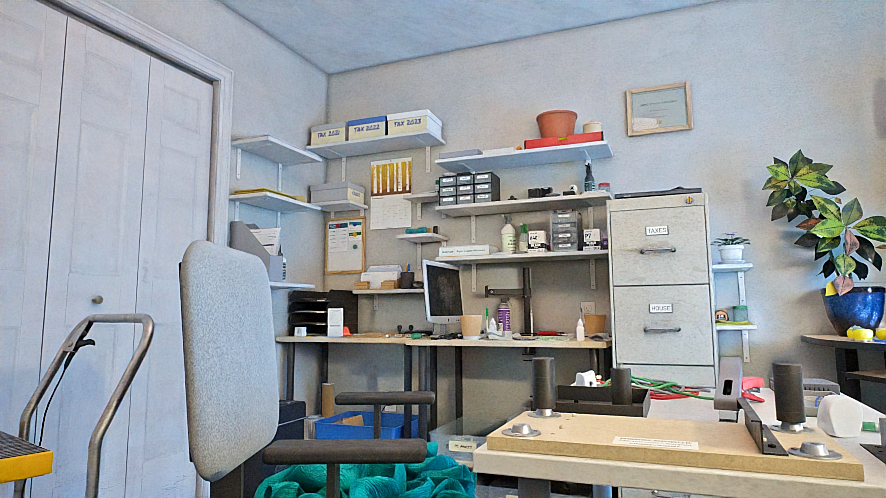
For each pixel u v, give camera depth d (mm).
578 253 2806
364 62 3626
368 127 3357
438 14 3050
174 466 2543
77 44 2225
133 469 2355
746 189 2796
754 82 2835
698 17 2968
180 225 2645
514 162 3152
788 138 2753
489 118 3340
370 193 3582
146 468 2411
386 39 3324
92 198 2252
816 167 2492
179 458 2571
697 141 2904
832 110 2697
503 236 3131
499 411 3128
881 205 2585
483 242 3270
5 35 1986
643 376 2234
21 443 1033
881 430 687
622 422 769
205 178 2800
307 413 3409
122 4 2386
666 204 2272
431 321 2711
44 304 2059
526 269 3081
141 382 2411
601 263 3013
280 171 3283
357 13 3033
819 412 757
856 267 2398
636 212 2311
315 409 3484
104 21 2301
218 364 995
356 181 3630
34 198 2046
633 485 613
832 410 738
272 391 1272
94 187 2262
